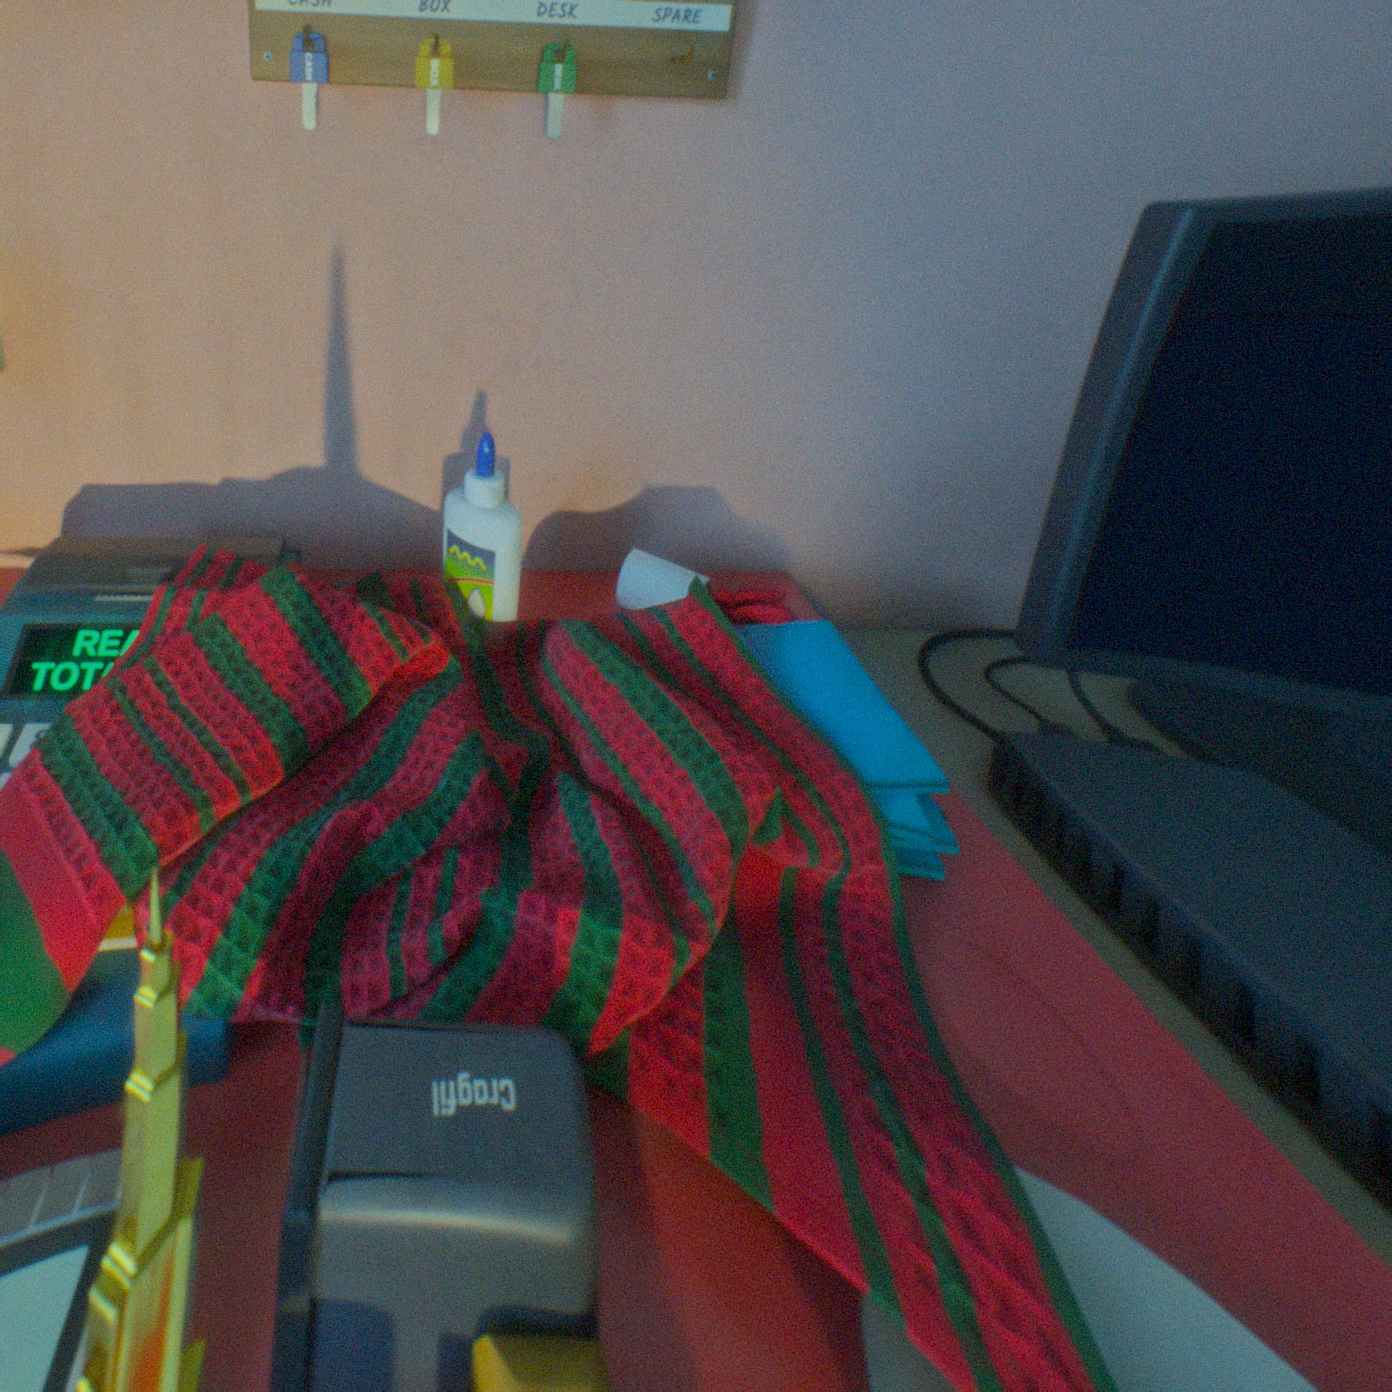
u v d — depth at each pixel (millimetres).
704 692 465
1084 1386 303
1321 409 491
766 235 599
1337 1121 432
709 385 630
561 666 489
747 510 662
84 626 476
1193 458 498
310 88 523
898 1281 299
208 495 632
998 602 700
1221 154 602
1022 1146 351
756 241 600
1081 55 577
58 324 588
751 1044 332
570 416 631
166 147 558
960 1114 336
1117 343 487
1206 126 596
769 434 644
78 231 571
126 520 634
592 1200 260
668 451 644
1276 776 589
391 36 534
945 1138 326
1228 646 533
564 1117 270
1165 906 459
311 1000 336
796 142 581
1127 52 578
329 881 363
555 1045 285
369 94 556
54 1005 320
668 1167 321
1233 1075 450
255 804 386
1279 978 438
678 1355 294
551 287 601
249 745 398
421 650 477
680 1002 337
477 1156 261
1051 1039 382
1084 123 590
